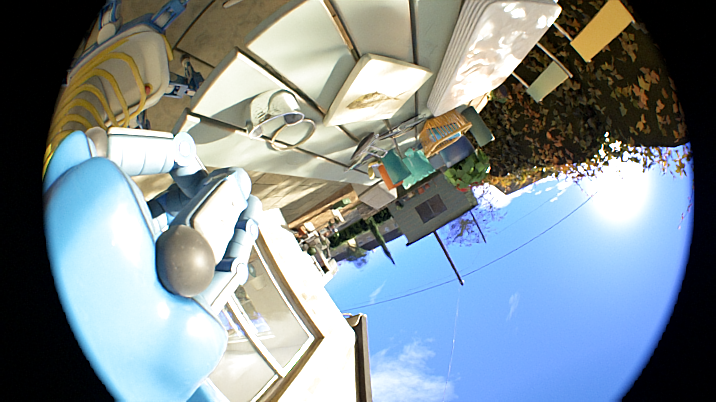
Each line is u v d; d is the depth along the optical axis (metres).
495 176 4.328
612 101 0.611
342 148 0.435
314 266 12.230
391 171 0.656
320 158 0.422
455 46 0.222
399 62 0.226
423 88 0.349
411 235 4.864
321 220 8.448
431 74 0.283
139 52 0.156
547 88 0.716
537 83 0.763
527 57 1.379
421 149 0.984
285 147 0.297
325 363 2.041
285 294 2.449
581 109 1.106
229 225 0.059
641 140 0.418
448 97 0.358
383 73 0.228
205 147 0.178
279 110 0.172
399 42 0.196
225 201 0.061
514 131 2.287
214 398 0.111
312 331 2.403
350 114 0.289
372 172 0.674
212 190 0.059
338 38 0.154
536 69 1.367
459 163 0.934
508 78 1.912
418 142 0.792
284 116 0.216
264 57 0.131
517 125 2.336
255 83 0.152
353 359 2.518
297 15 0.108
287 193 2.806
